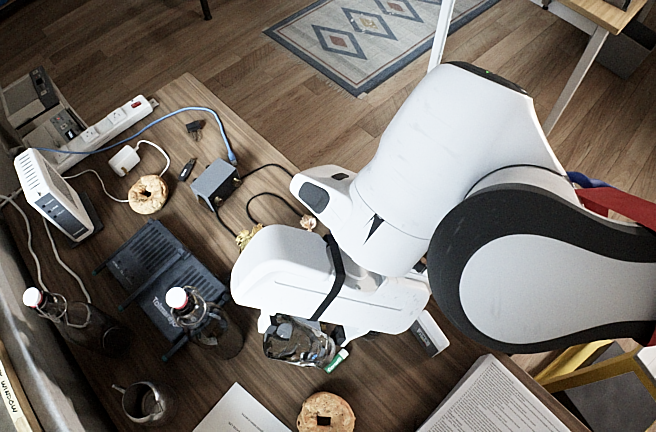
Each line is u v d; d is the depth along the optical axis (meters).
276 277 0.361
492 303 0.205
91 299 0.763
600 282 0.188
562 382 0.907
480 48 2.196
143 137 0.961
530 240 0.195
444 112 0.277
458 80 0.271
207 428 0.646
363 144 1.874
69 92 2.133
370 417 0.652
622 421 0.979
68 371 0.690
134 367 0.698
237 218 0.844
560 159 1.810
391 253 0.328
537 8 2.401
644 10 2.029
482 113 0.268
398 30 2.272
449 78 0.275
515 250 0.197
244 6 2.443
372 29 2.281
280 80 2.097
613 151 1.829
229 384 0.684
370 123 1.936
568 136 1.877
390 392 0.671
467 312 0.217
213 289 0.734
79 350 0.713
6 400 0.465
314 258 0.362
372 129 1.917
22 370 0.511
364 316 0.416
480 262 0.206
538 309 0.197
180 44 2.282
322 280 0.357
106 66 2.223
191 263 0.760
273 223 0.836
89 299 0.757
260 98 2.038
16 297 0.700
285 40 2.252
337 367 0.695
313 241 0.382
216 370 0.696
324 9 2.388
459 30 2.277
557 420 0.604
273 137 1.909
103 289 0.773
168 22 2.400
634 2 1.254
